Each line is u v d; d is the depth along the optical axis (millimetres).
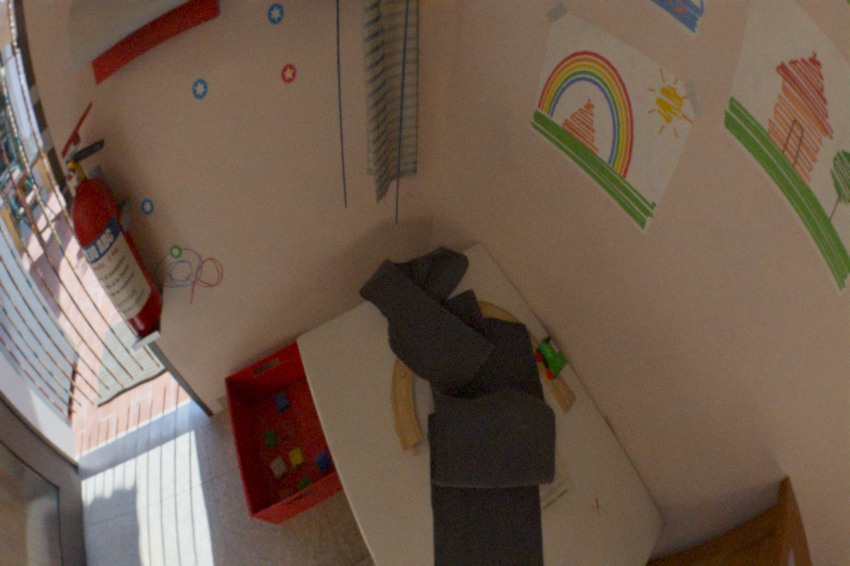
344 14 468
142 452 677
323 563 667
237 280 658
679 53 226
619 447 474
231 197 538
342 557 688
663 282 351
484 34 553
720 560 179
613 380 485
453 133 766
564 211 517
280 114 513
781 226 136
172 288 536
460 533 390
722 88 182
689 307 310
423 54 617
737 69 149
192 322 622
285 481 786
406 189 843
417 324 572
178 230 485
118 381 707
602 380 513
